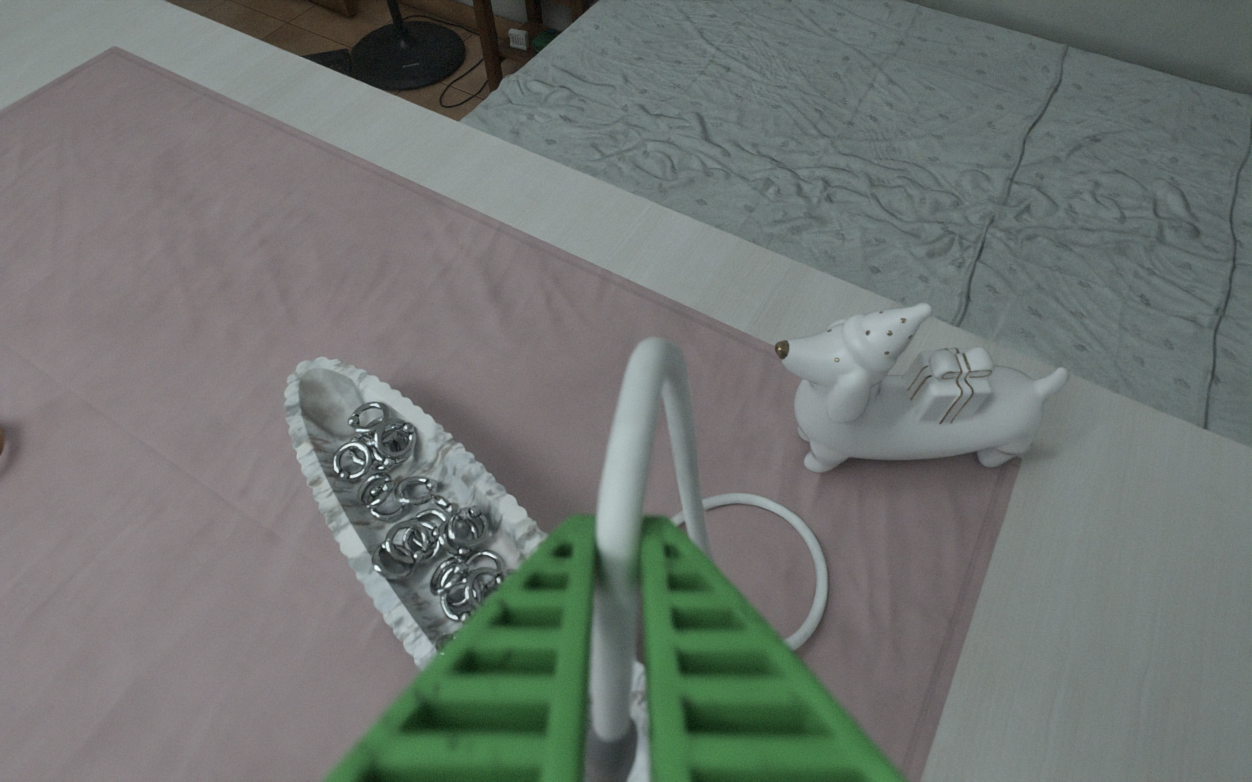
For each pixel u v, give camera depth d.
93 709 0.388
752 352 0.521
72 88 0.710
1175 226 1.142
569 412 0.493
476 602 0.357
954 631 0.408
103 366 0.517
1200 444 0.477
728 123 1.300
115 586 0.426
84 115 0.685
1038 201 1.171
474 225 0.597
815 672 0.396
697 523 0.232
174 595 0.423
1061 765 0.371
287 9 2.467
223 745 0.377
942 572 0.428
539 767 0.063
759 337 0.530
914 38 1.454
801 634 0.388
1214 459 0.470
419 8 2.457
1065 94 1.349
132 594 0.423
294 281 0.563
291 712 0.386
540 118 1.308
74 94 0.704
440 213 0.605
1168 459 0.471
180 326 0.538
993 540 0.439
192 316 0.543
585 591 0.090
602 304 0.548
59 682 0.396
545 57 1.426
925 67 1.398
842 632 0.408
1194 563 0.431
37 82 0.718
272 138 0.664
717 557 0.434
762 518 0.448
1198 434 0.481
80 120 0.681
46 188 0.626
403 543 0.386
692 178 1.216
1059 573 0.428
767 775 0.063
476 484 0.394
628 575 0.105
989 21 1.539
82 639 0.409
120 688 0.394
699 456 0.473
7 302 0.552
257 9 2.468
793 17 1.506
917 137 1.275
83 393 0.504
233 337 0.532
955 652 0.402
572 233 0.593
